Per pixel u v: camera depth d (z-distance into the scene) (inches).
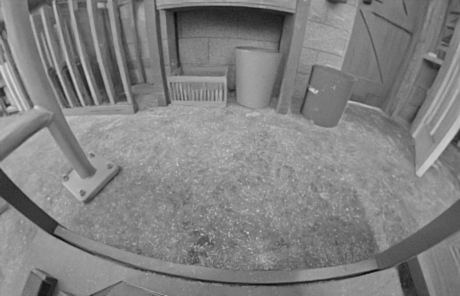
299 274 10.21
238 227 20.99
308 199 24.54
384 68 45.83
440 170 30.91
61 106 39.65
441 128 24.35
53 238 9.23
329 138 37.54
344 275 9.79
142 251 17.42
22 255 11.90
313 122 41.66
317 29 39.74
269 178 27.50
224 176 27.39
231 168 28.79
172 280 9.09
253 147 33.25
